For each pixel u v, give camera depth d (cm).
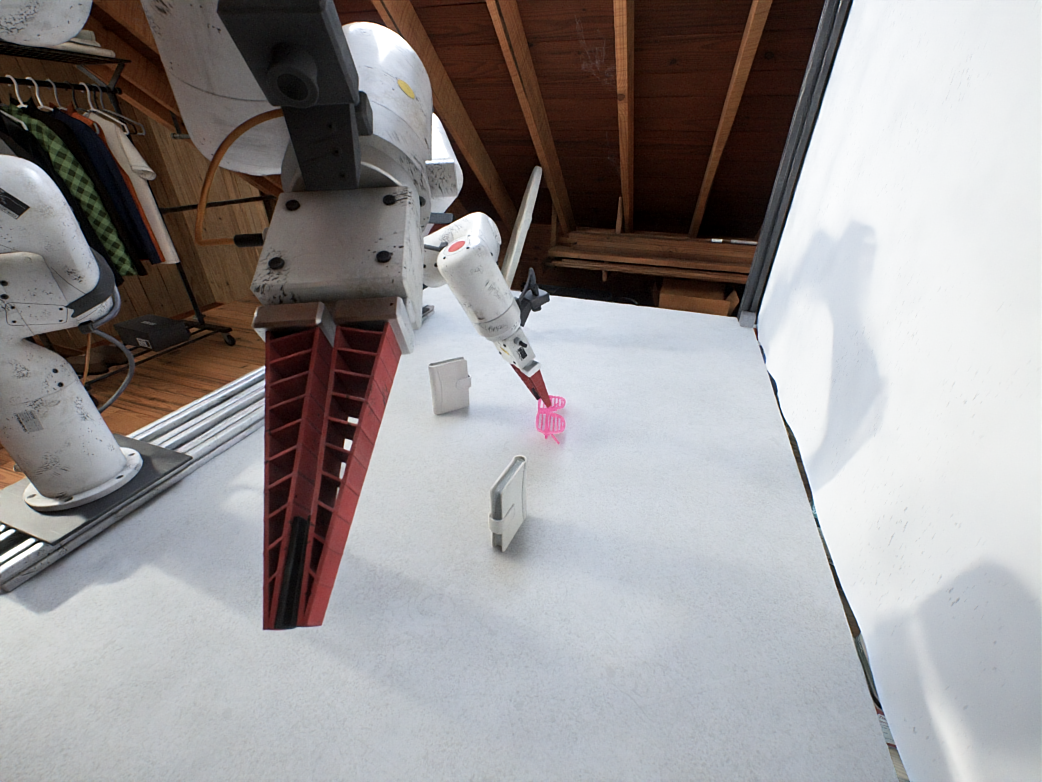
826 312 73.4
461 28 188.0
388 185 20.7
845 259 69.4
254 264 402.7
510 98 224.1
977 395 36.6
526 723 39.7
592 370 101.2
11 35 25.6
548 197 315.9
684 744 38.5
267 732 38.8
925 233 49.1
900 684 39.3
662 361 105.9
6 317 47.8
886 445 48.4
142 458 66.1
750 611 49.5
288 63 14.8
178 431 73.2
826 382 69.8
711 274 276.8
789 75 180.4
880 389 51.9
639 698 41.6
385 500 64.0
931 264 46.6
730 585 52.4
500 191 306.6
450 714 40.2
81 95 319.7
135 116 353.1
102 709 40.2
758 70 181.2
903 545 42.9
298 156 18.2
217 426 77.8
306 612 12.3
